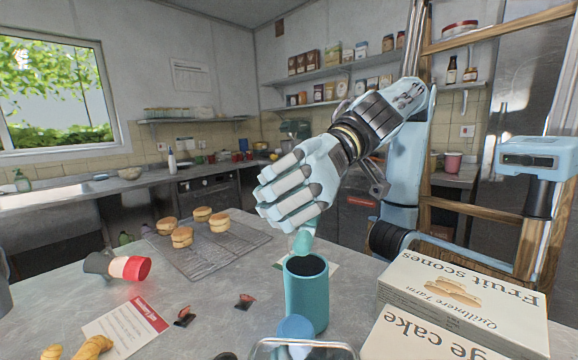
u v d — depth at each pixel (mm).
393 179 672
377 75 2056
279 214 240
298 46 2565
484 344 286
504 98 1050
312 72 2204
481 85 1436
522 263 548
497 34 673
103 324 447
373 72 2074
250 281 548
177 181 1873
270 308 464
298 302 381
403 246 659
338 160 278
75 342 413
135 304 494
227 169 2205
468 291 341
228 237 776
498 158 504
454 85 1493
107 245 2078
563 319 1068
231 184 2305
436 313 321
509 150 482
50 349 337
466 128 1694
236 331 416
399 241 661
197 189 2043
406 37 844
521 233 540
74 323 455
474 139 1684
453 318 306
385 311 314
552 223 553
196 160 2443
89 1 1830
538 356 251
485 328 281
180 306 483
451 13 1629
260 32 2911
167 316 459
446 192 1878
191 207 2027
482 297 328
